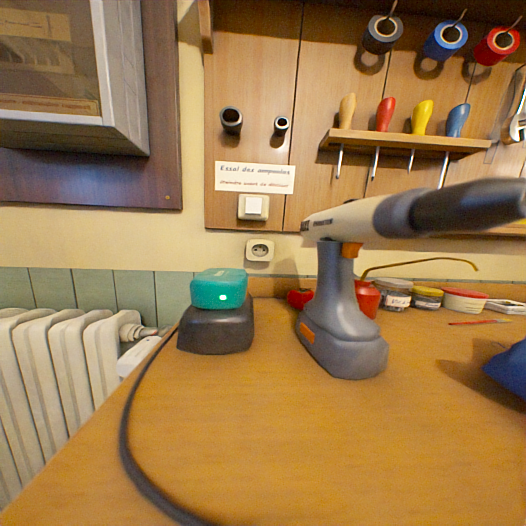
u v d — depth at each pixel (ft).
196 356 0.663
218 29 1.007
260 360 0.654
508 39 0.998
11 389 1.042
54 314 1.122
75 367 1.031
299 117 1.123
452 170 1.240
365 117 1.141
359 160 1.196
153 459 0.350
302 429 0.417
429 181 1.249
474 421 0.453
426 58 1.086
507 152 1.232
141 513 0.281
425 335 0.889
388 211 0.420
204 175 1.171
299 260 1.381
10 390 1.043
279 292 1.390
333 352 0.575
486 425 0.443
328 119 1.133
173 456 0.356
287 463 0.352
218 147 1.138
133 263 1.324
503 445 0.399
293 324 0.955
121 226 1.262
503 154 1.233
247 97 1.086
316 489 0.316
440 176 1.168
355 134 1.014
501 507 0.303
